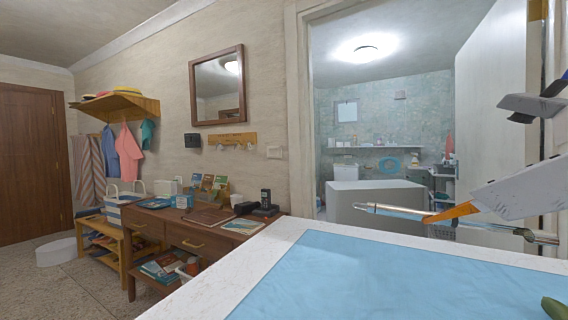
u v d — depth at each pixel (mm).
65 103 2239
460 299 369
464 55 1179
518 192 146
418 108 2629
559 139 150
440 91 2508
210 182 1204
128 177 1638
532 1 634
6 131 1899
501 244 809
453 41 1769
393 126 2781
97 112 1786
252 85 1054
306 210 934
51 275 1449
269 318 337
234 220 874
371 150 2936
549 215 597
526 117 166
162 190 1276
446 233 1821
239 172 1131
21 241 1966
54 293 1268
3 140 1884
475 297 373
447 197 1891
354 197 1570
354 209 1573
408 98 2677
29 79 2023
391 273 446
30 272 1489
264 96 1021
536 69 639
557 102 144
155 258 1254
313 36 1642
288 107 941
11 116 1924
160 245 1484
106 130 1776
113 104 1532
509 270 449
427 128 2593
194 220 853
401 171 2762
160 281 1047
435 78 2525
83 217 1669
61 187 2203
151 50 1497
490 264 472
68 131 2257
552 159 128
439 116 2526
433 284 409
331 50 1896
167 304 371
